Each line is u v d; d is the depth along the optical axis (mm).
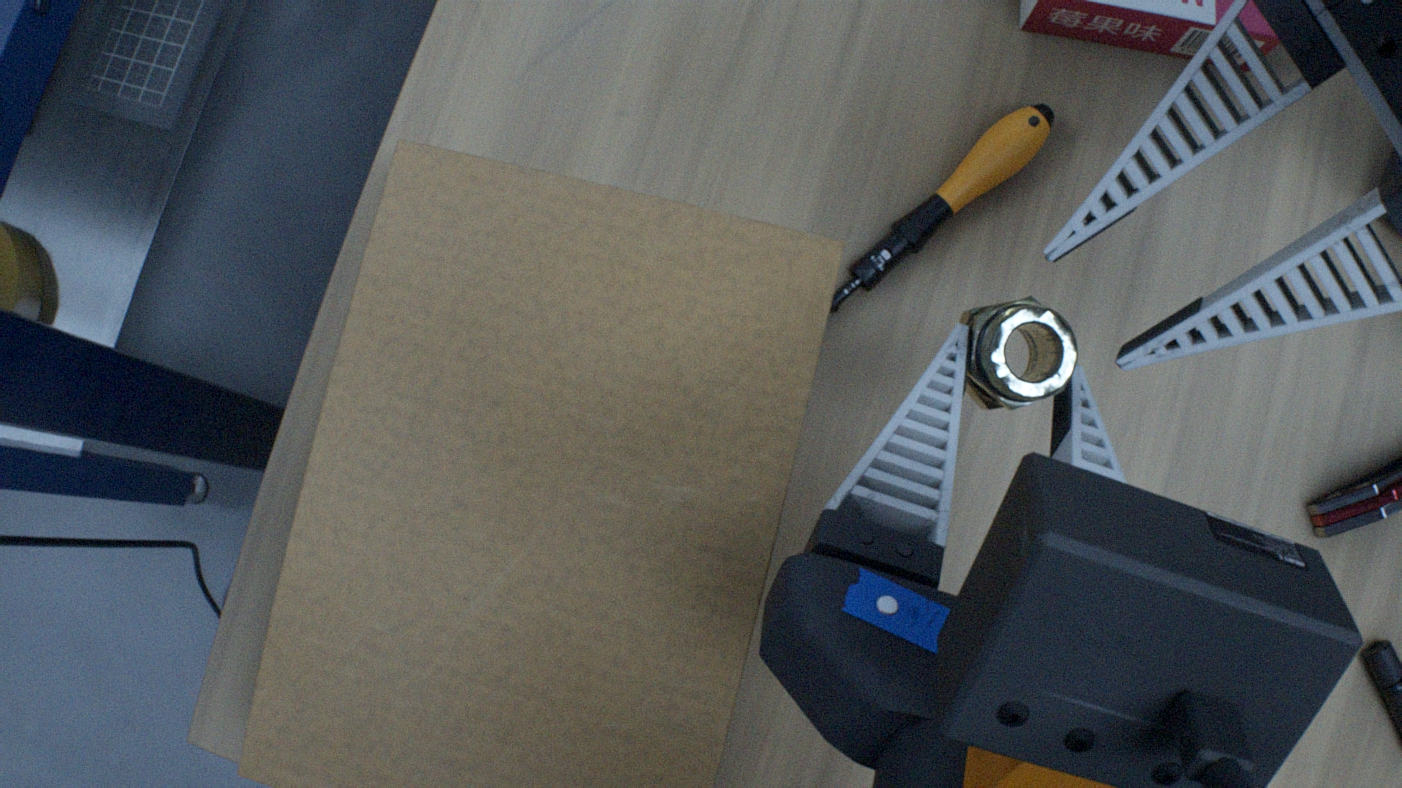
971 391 415
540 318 474
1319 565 211
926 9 589
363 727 455
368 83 1334
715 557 463
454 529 464
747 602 461
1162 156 346
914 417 362
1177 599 192
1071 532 194
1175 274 573
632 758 454
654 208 479
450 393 470
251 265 1310
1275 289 341
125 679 1256
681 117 582
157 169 1084
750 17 588
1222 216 576
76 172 1084
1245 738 188
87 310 1068
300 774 453
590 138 581
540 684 457
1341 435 563
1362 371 567
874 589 301
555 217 478
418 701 456
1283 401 565
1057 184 578
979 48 586
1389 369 567
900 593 302
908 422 355
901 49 586
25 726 1249
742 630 459
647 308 474
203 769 1245
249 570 557
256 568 558
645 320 473
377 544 463
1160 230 575
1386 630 551
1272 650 193
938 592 305
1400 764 543
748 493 465
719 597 461
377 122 1329
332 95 1333
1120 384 567
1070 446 366
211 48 1098
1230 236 575
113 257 1074
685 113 583
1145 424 564
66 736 1248
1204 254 574
